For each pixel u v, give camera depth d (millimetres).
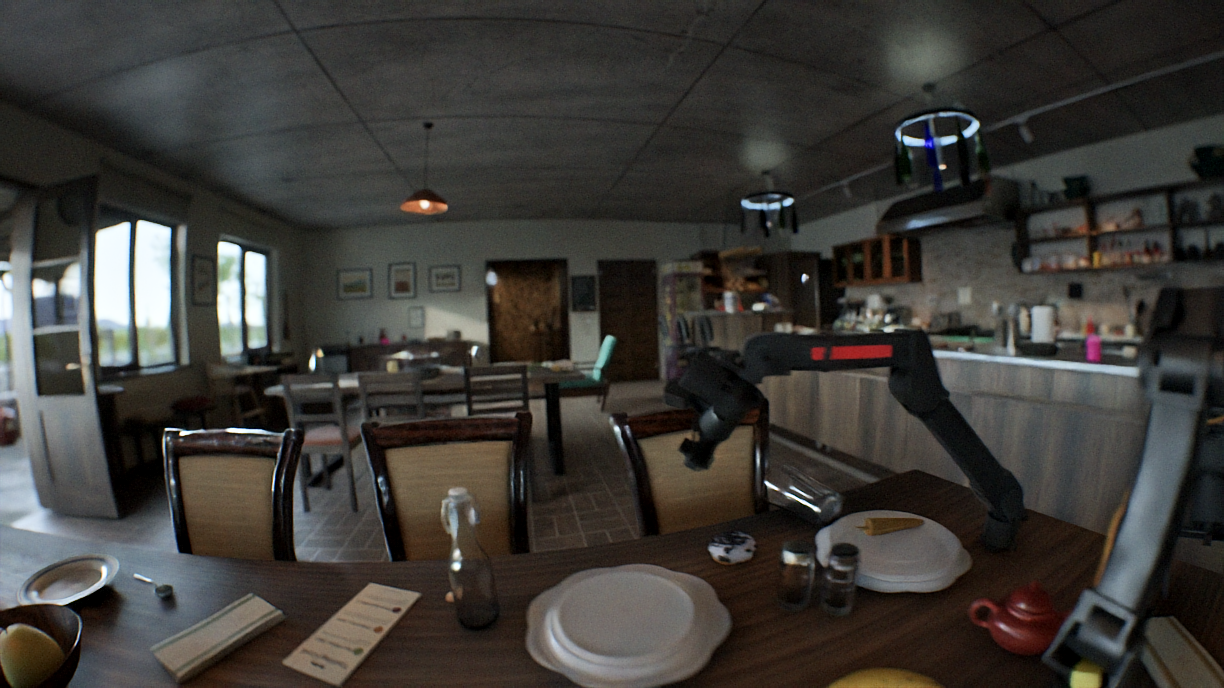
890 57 2180
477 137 3456
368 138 3120
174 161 2518
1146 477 219
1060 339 2977
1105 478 1175
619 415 1074
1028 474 1561
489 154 3888
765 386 4036
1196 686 147
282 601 473
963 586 477
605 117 3275
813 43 2156
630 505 2556
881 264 5910
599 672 403
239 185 3465
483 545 990
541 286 11686
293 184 3809
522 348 11610
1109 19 1206
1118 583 213
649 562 670
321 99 2346
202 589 442
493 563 663
